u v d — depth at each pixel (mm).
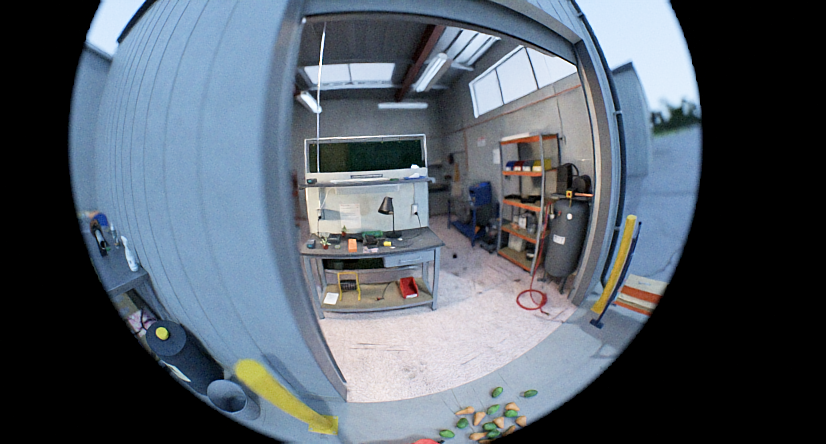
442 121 5446
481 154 3493
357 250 1387
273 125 510
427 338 948
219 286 342
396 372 586
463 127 4207
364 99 5468
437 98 5704
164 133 374
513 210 2452
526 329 662
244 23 469
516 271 1615
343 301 1370
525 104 2196
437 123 5639
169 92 391
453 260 2349
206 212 387
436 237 1553
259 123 445
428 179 1699
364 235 1687
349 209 1819
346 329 1100
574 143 1371
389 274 2170
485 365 471
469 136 3952
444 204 4706
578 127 1301
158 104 380
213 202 396
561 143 1548
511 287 1350
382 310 1415
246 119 441
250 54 461
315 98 5027
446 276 1957
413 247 1399
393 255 1386
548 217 1641
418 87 3386
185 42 419
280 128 563
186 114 408
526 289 1203
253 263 391
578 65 932
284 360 316
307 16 704
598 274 568
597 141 835
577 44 849
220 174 411
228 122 432
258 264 394
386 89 4896
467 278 1807
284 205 544
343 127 5309
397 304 1329
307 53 2823
